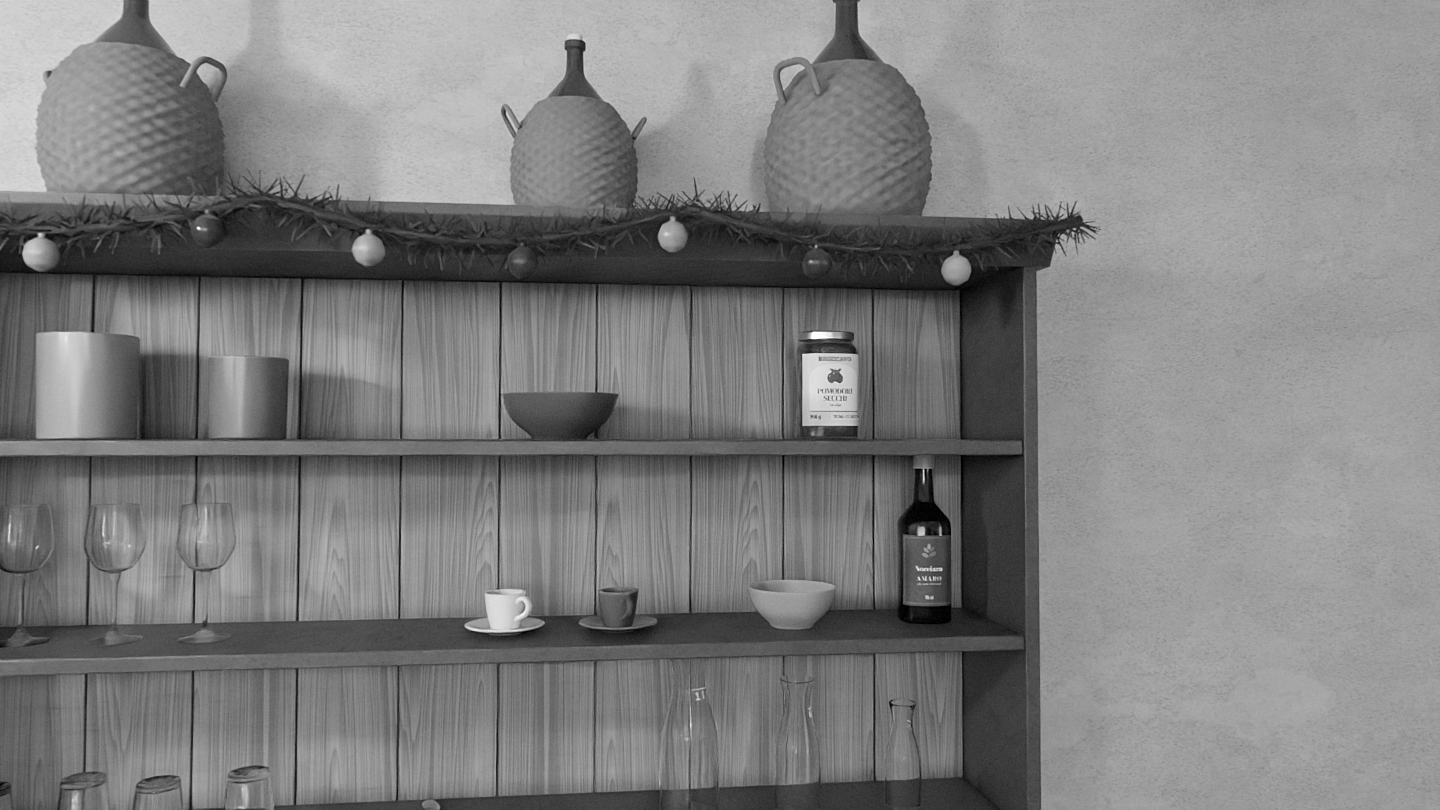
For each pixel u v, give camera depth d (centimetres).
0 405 162.3
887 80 156.5
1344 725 190.1
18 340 162.9
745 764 175.0
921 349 181.0
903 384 180.4
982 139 184.9
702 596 175.0
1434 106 196.2
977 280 170.7
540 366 172.8
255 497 166.6
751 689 175.5
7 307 162.8
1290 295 191.3
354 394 168.9
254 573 166.2
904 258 144.2
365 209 141.6
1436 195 195.6
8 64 165.2
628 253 148.6
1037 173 186.0
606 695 172.5
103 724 162.7
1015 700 158.6
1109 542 185.5
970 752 176.7
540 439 156.4
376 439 157.6
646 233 147.4
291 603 166.8
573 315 173.7
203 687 164.7
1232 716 187.4
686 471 175.3
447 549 170.0
